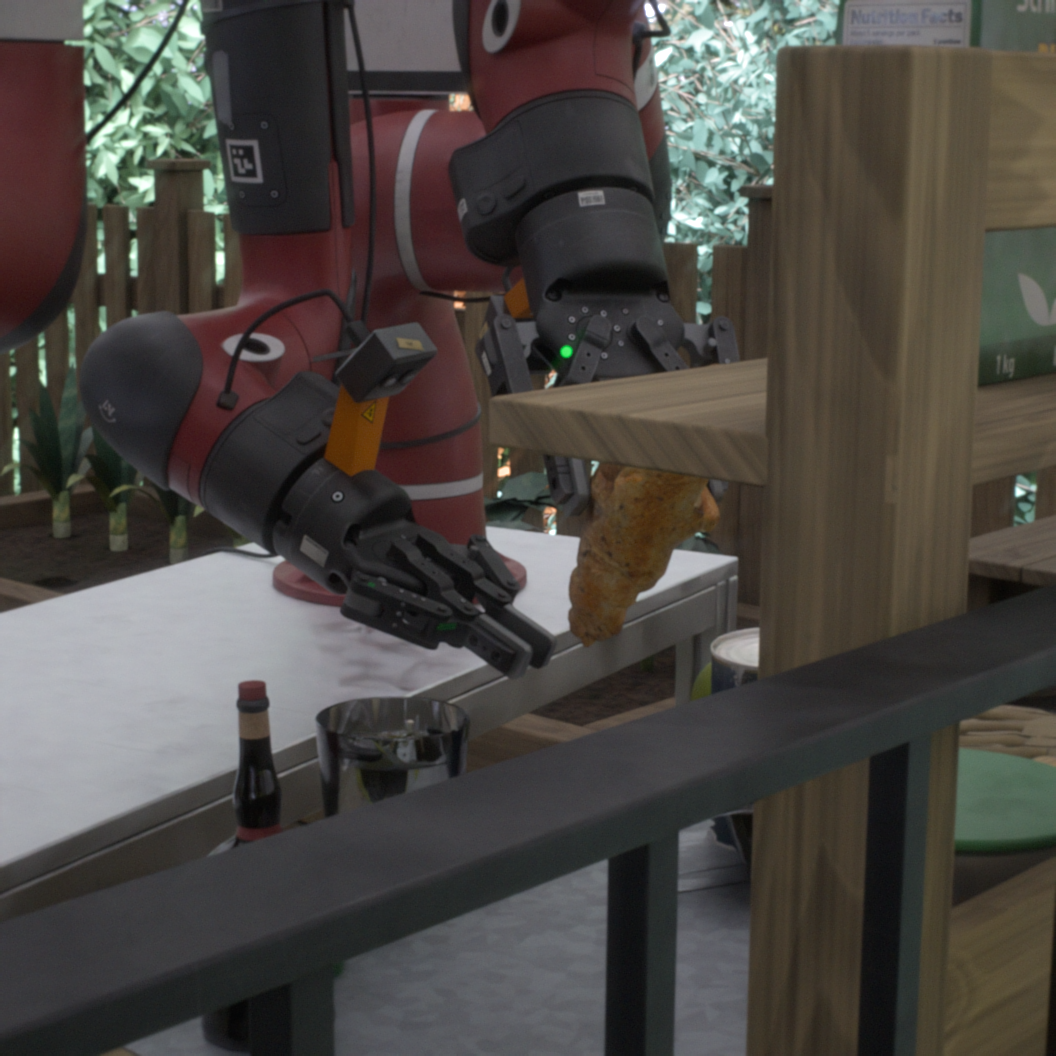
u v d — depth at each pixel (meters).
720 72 6.400
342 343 1.456
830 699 0.585
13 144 1.216
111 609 1.724
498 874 0.467
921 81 0.660
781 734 0.553
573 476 1.104
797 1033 0.734
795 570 0.708
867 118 0.667
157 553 4.214
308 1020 0.452
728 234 6.384
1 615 1.701
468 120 1.629
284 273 1.445
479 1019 1.028
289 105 1.403
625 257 1.135
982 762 1.079
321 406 1.324
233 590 1.793
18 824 1.220
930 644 0.644
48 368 4.877
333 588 1.301
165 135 9.334
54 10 1.229
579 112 1.160
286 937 0.423
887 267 0.670
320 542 1.282
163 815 1.273
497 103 1.182
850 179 0.674
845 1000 0.719
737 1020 1.029
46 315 1.259
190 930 0.421
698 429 0.727
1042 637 0.654
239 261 4.402
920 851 0.630
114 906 0.433
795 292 0.693
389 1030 1.015
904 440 0.681
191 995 0.406
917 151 0.664
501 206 1.170
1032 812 1.005
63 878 1.206
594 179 1.152
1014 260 0.830
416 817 0.487
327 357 1.442
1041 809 1.009
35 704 1.457
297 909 0.432
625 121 1.172
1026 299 0.841
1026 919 0.856
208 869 0.454
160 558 4.176
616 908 0.541
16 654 1.585
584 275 1.135
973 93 0.683
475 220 1.176
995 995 0.845
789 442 0.703
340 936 0.434
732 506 3.664
